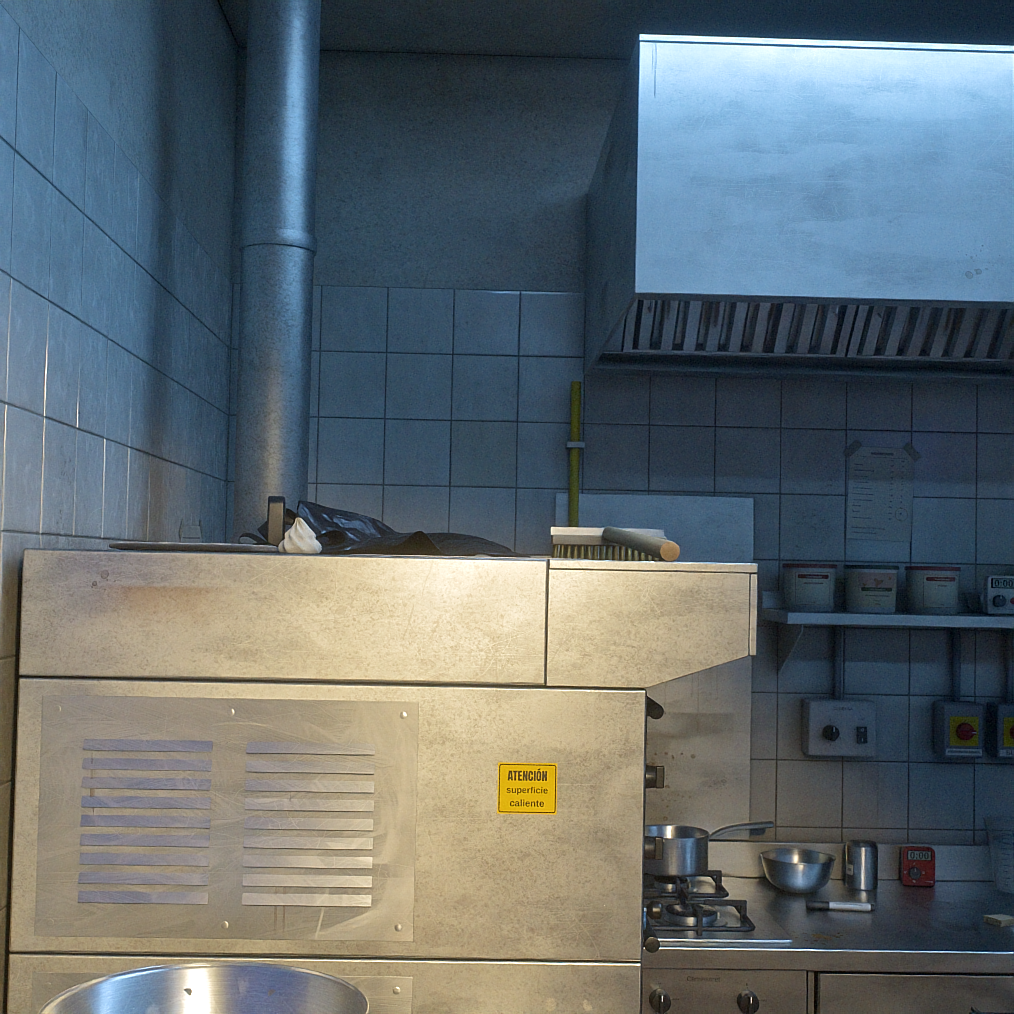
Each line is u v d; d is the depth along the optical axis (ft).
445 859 5.402
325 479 10.366
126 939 5.358
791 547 10.436
